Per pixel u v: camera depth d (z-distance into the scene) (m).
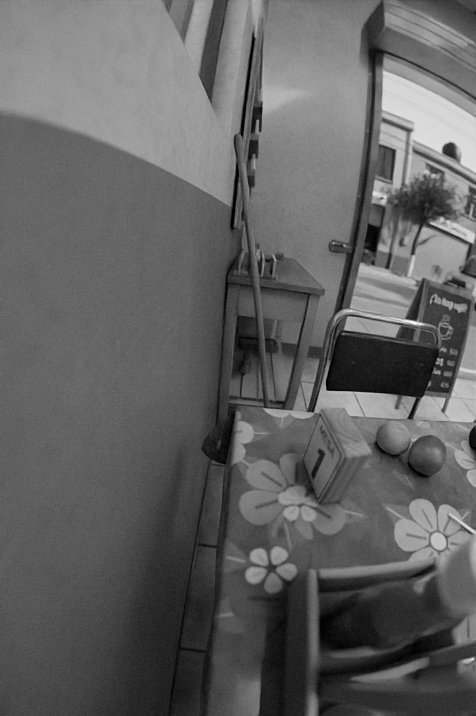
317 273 1.883
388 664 0.098
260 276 0.984
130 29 0.057
